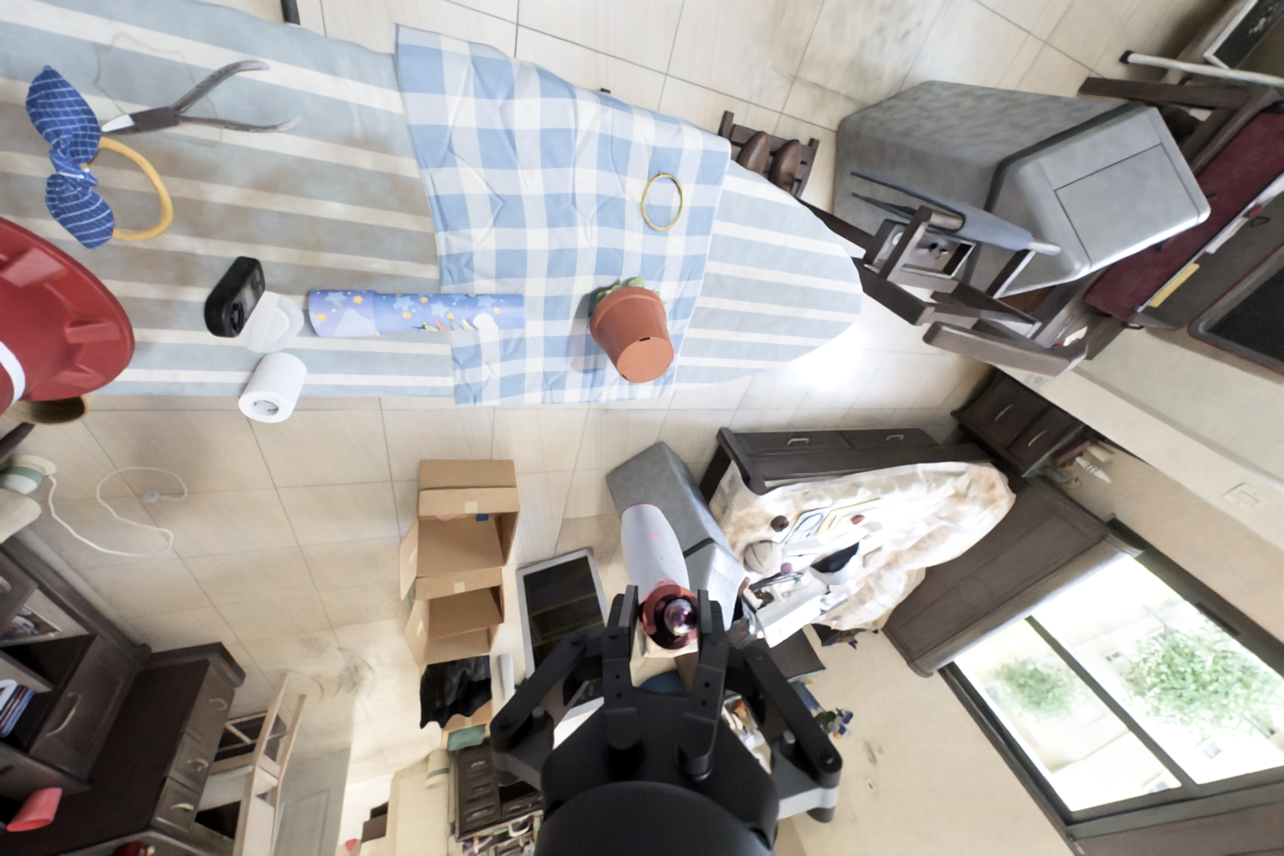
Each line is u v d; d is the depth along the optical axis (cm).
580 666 20.5
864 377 237.3
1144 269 145.7
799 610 279.1
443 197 44.4
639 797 11.9
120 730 189.0
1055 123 101.6
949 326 67.6
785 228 58.9
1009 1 132.2
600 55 111.1
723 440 222.6
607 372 66.0
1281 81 136.2
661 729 16.6
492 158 43.4
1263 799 203.8
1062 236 93.6
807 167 143.6
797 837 482.6
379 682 302.4
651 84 118.6
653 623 25.0
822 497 213.8
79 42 31.3
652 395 71.9
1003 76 147.6
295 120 36.9
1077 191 93.8
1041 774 286.2
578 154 45.5
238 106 35.8
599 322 53.2
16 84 31.7
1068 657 269.9
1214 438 167.2
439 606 233.7
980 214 83.2
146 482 151.1
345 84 36.8
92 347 42.9
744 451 221.4
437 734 406.8
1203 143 133.2
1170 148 94.0
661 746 15.9
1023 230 80.5
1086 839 261.4
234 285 38.4
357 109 38.1
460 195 44.7
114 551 165.8
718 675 18.3
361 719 334.1
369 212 43.4
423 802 430.4
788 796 14.9
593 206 49.4
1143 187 93.7
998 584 288.6
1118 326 184.4
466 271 49.9
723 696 20.1
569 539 255.4
